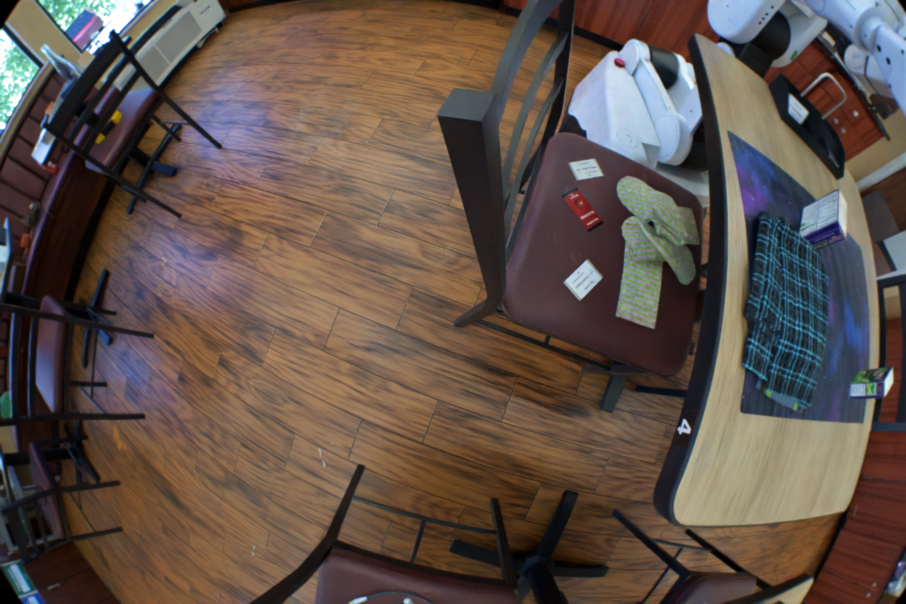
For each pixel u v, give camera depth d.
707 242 1.020
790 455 0.182
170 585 0.654
